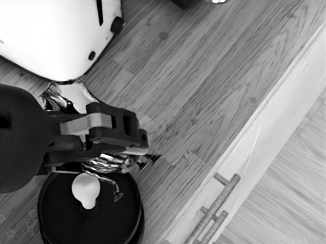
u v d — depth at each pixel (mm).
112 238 734
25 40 813
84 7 782
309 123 1896
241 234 1735
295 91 1297
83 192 682
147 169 834
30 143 427
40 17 757
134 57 913
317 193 1795
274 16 952
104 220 744
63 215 745
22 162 426
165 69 905
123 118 485
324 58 1411
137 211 749
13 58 874
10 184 434
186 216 1000
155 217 805
